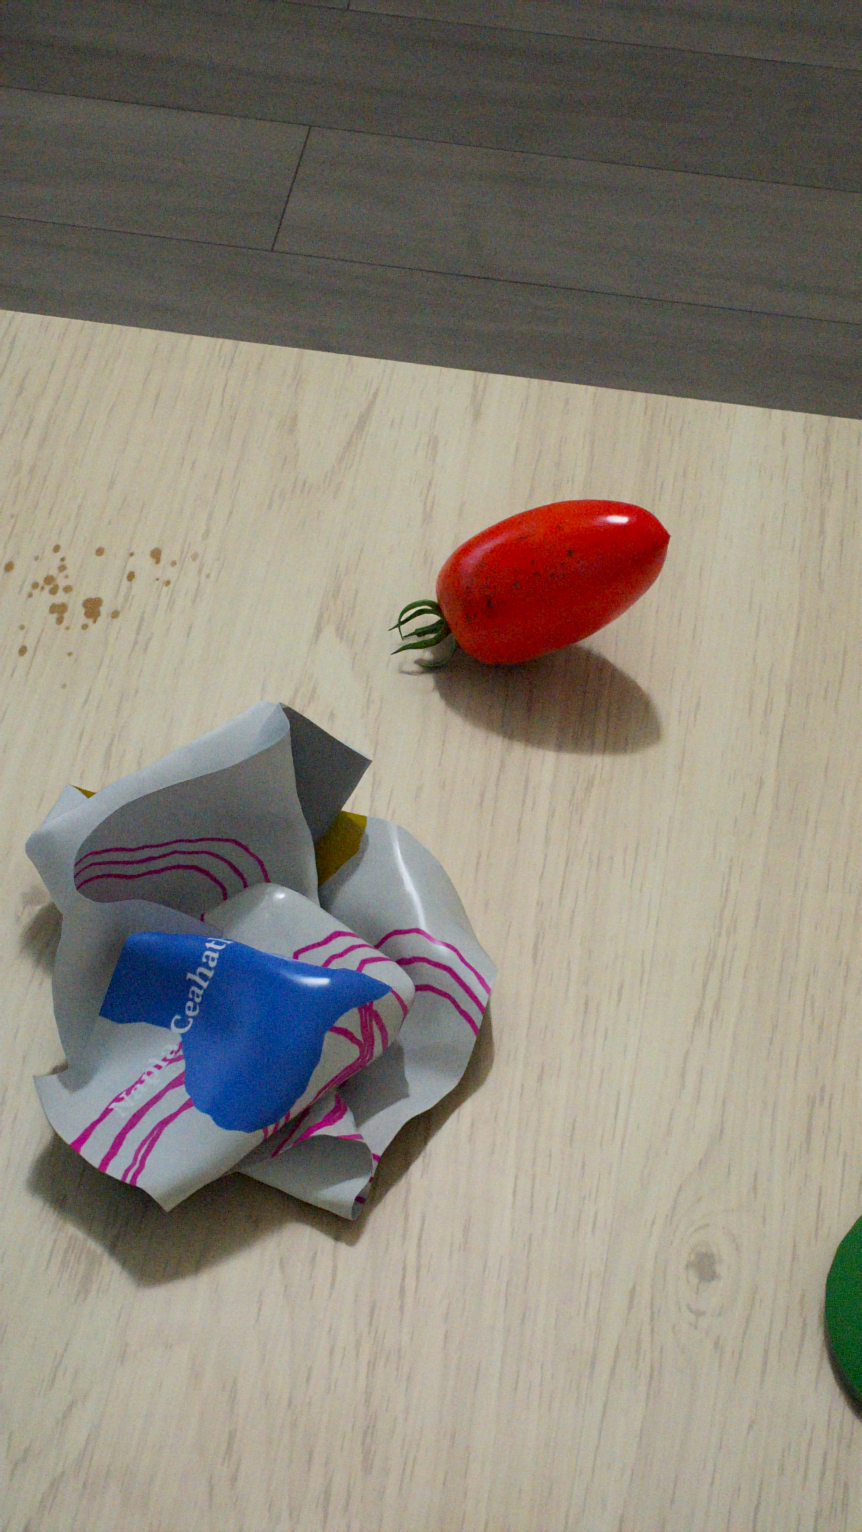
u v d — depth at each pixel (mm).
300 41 2657
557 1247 909
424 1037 947
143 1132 907
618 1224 915
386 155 2558
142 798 928
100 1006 938
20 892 989
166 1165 896
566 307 2440
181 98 2597
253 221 2495
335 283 2448
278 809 942
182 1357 880
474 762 1034
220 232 2484
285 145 2561
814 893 1002
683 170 2561
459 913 970
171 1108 909
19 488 1112
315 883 957
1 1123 930
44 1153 923
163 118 2578
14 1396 869
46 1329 884
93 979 937
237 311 2421
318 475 1123
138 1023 928
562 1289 899
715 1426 872
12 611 1071
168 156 2545
